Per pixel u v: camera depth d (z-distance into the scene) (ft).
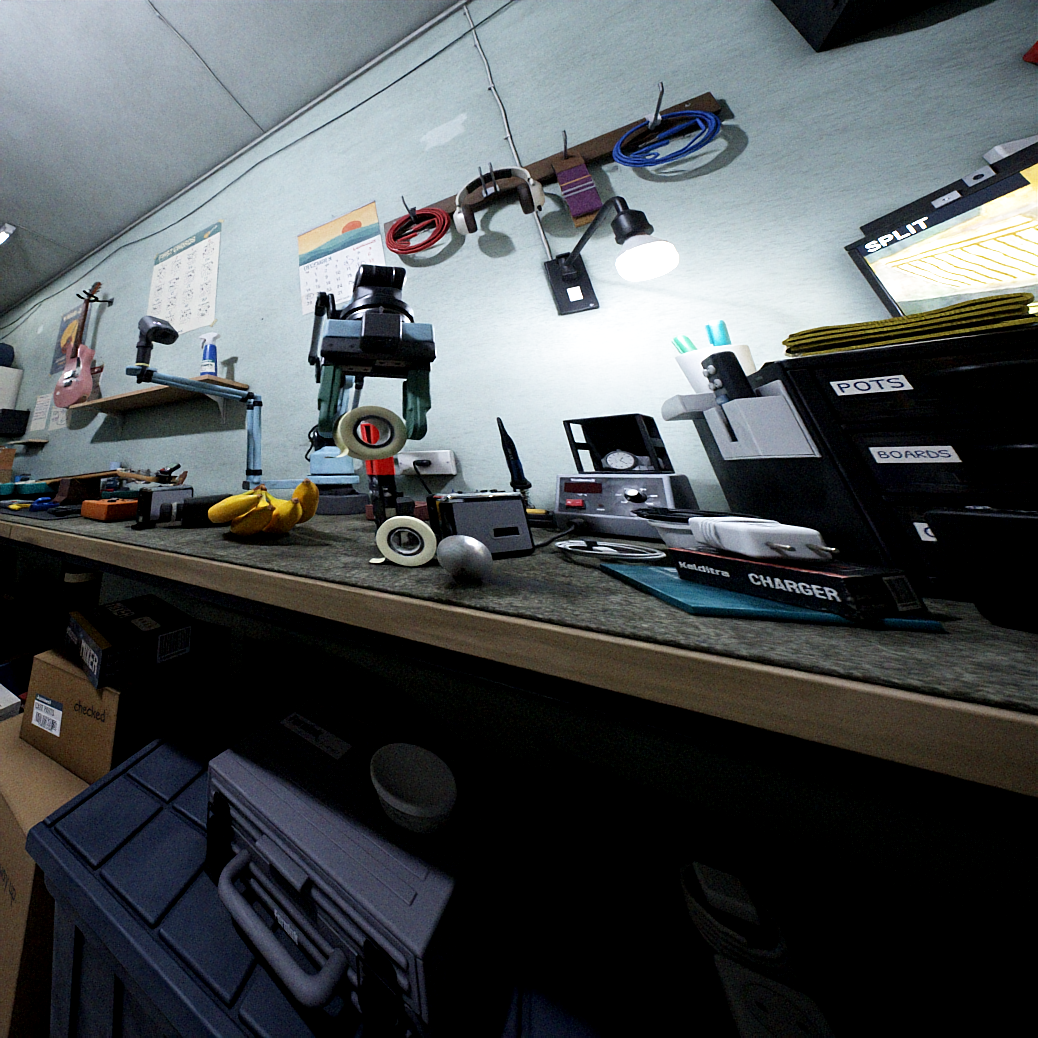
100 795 1.584
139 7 3.903
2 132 5.318
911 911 1.361
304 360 3.798
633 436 1.893
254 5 3.896
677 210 2.347
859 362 0.959
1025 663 0.549
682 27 2.622
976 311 0.869
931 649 0.594
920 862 1.376
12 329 10.281
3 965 1.532
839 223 1.934
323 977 0.932
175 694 2.299
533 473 2.401
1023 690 0.484
